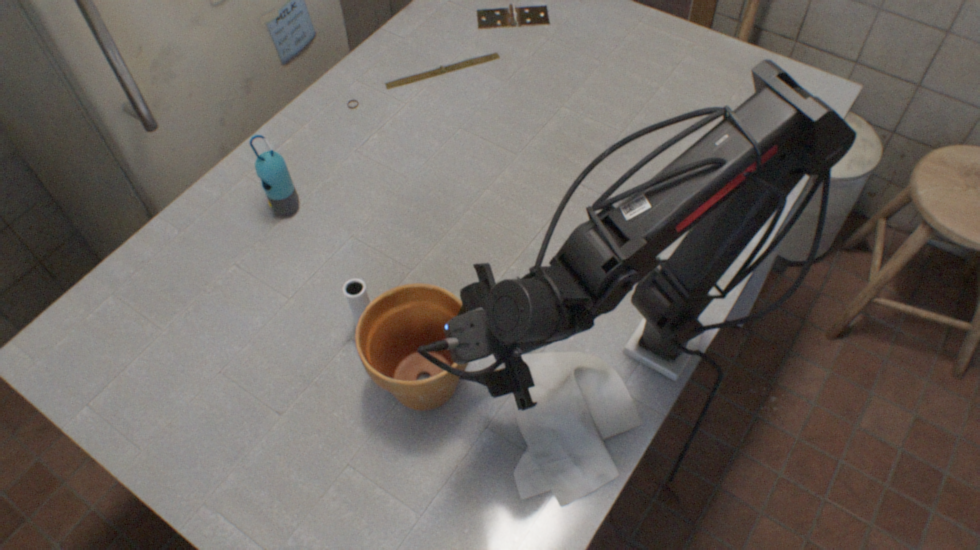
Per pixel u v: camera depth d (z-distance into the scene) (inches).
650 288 35.33
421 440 37.51
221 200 47.35
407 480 36.34
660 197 28.00
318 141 50.05
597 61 53.63
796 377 71.96
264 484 36.49
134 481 36.81
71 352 41.27
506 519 35.06
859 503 64.70
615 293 28.53
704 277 33.30
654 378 38.97
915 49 66.53
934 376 71.39
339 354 40.55
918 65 67.39
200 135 53.55
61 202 71.73
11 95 54.97
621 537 63.93
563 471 36.17
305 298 42.75
